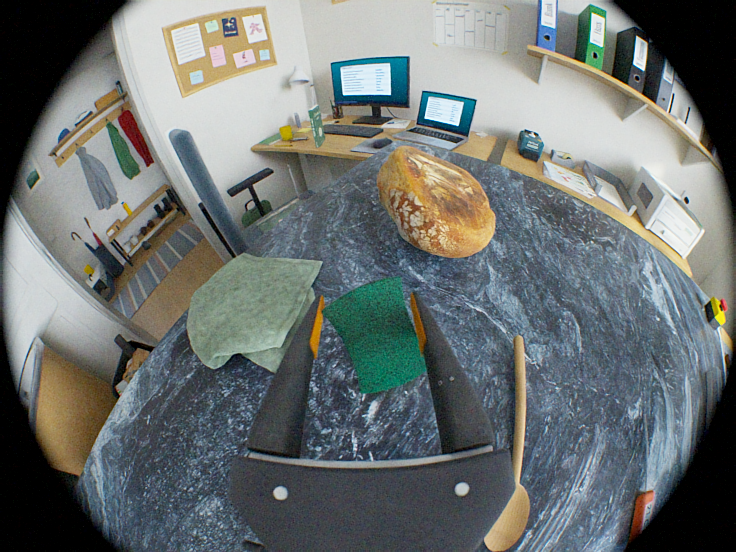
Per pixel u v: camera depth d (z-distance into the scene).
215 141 1.065
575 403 0.189
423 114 1.050
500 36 0.621
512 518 0.123
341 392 0.239
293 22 0.918
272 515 0.054
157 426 0.200
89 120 0.739
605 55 0.331
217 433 0.207
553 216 0.396
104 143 1.093
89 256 1.395
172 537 0.095
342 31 0.965
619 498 0.081
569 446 0.159
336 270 0.347
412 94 1.173
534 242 0.352
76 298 0.549
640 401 0.152
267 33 0.850
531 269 0.317
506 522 0.123
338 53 1.123
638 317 0.230
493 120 1.035
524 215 0.399
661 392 0.140
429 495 0.063
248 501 0.057
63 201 0.865
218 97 0.915
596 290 0.278
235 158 1.246
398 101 1.076
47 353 0.255
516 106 0.890
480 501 0.057
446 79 0.989
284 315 0.283
